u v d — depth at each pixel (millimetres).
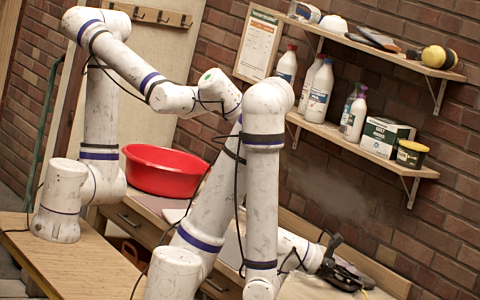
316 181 4406
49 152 5098
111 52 3868
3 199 6452
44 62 6445
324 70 4200
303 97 4336
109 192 4141
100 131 4120
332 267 3429
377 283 4029
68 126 4913
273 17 4682
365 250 4151
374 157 3863
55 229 4015
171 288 3261
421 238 3919
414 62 3812
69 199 4001
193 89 3788
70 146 4960
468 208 3751
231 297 3857
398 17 4098
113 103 4138
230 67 4939
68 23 3997
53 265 3765
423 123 3957
